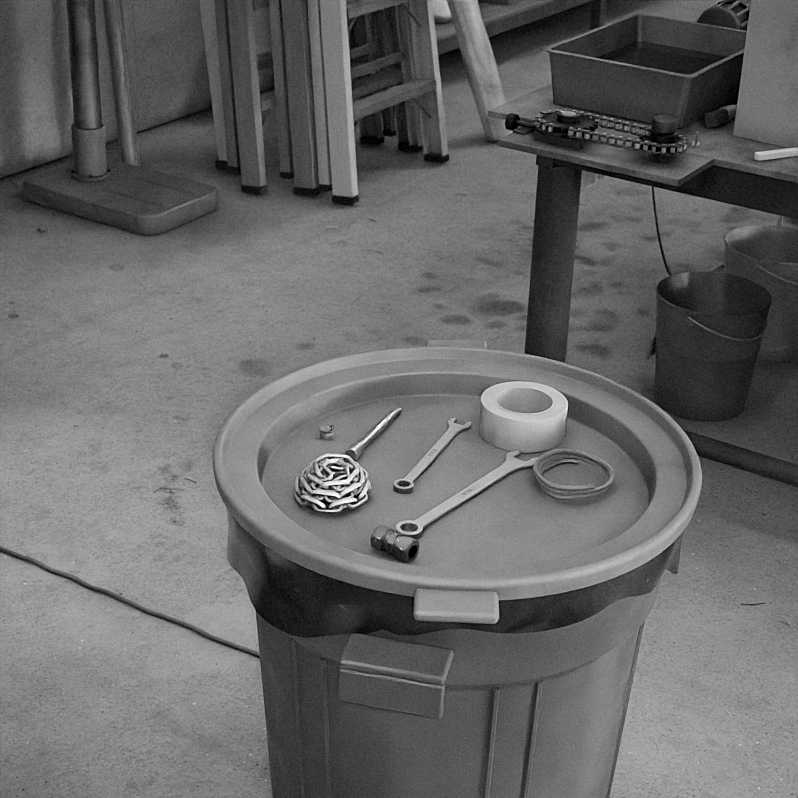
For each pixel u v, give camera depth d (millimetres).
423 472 1938
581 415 2063
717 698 2609
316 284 4187
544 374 2119
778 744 2506
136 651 2676
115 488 3174
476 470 1947
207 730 2492
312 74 4684
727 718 2562
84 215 4576
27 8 4757
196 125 5466
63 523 3045
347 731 1822
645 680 2648
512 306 4094
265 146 5273
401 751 1800
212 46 4858
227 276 4218
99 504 3115
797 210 2723
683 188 2833
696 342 3429
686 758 2467
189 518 3077
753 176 2747
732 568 2975
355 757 1835
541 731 1808
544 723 1803
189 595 2835
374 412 2078
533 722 1788
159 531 3030
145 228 4460
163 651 2679
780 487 3266
